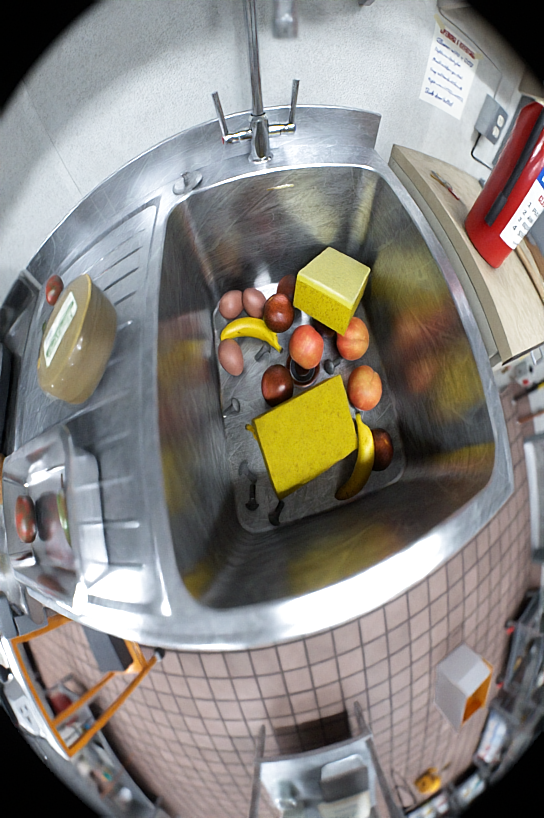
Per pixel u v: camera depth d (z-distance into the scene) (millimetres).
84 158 184
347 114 276
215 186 313
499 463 197
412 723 637
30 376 257
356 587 182
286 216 408
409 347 396
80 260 310
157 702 736
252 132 267
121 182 271
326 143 337
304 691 799
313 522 411
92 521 179
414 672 764
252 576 251
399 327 416
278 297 459
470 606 819
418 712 660
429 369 345
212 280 498
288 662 848
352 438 414
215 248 429
